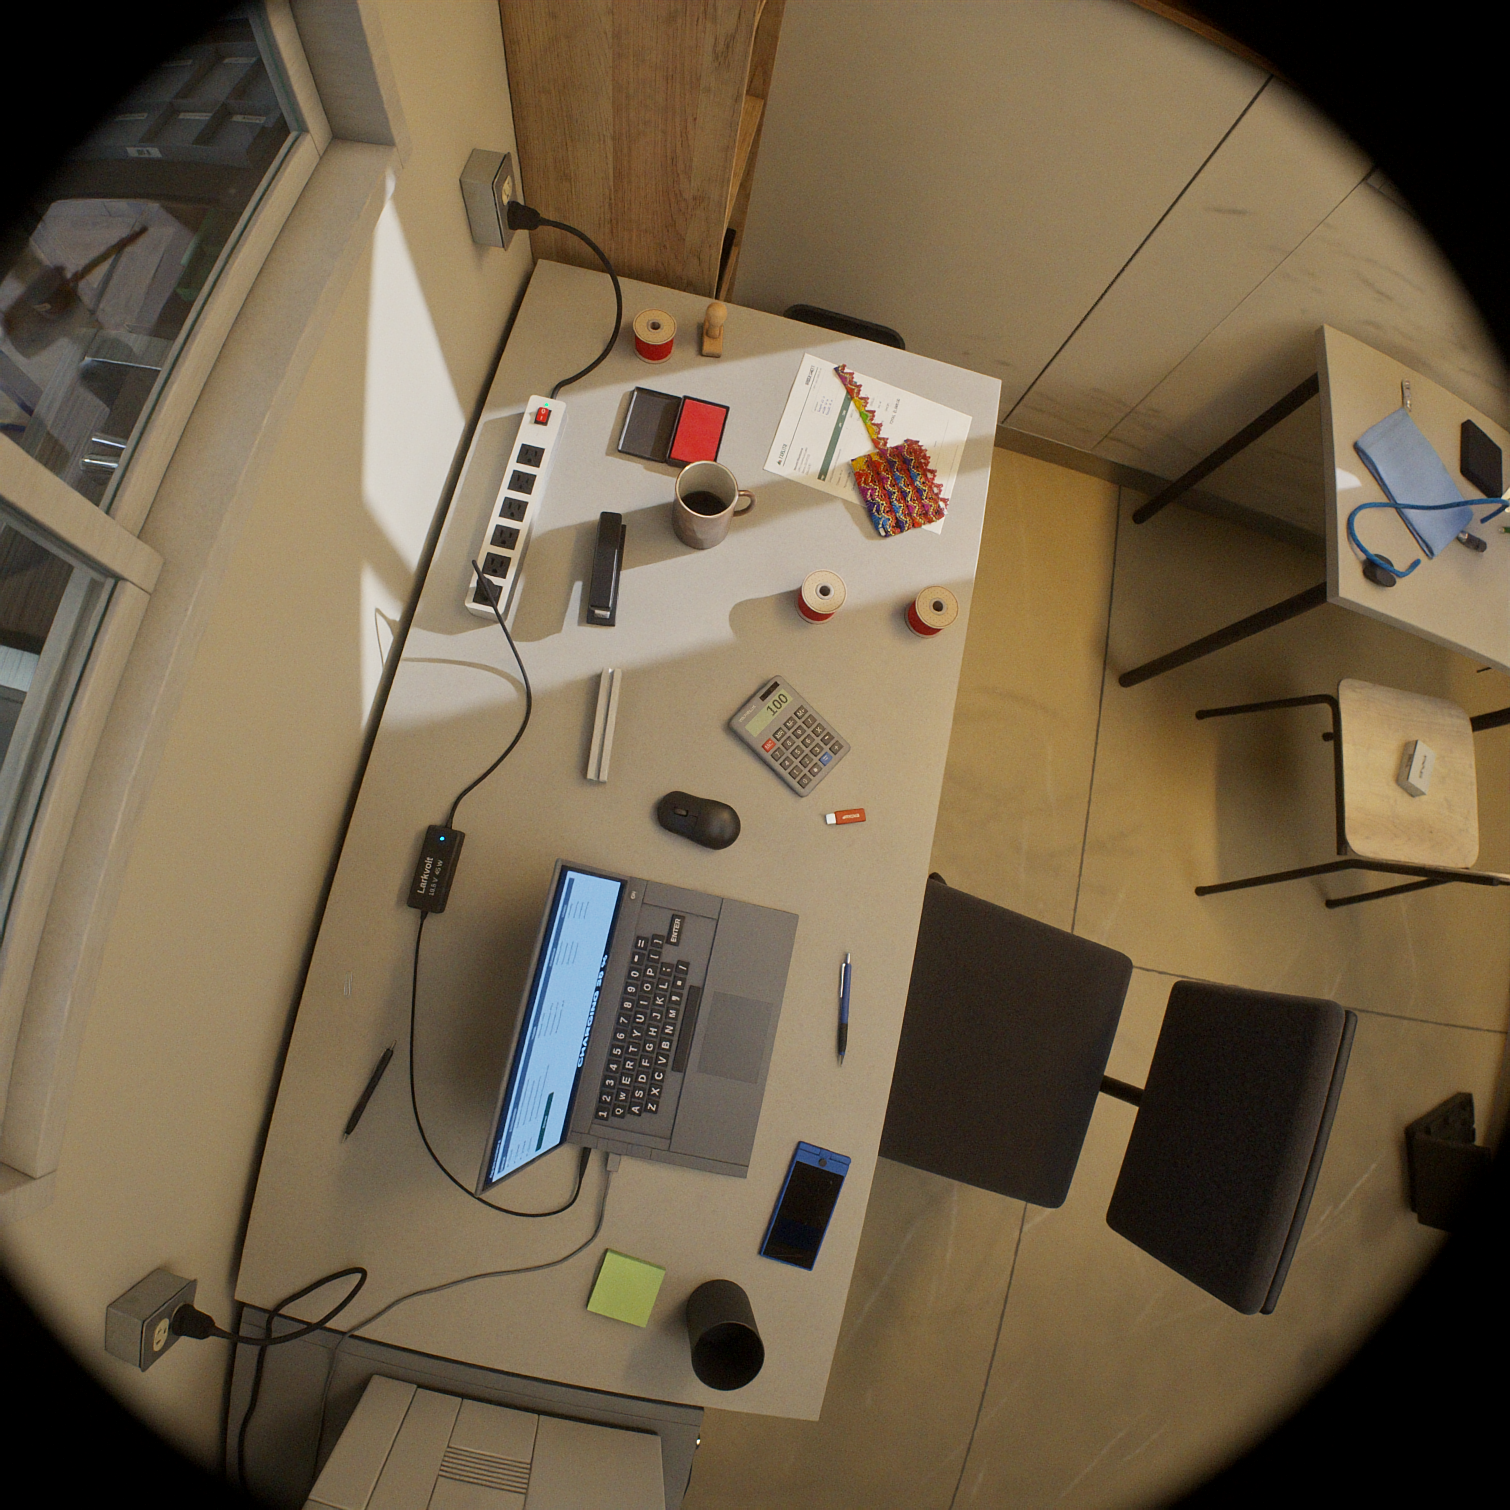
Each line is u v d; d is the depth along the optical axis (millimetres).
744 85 824
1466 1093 1802
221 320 591
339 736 926
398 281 769
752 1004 956
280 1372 864
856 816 1023
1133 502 2037
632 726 1022
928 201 1357
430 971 941
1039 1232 1670
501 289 1081
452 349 968
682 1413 909
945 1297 1624
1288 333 1400
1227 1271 847
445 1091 918
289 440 656
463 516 1050
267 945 846
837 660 1068
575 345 1115
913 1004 1271
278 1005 906
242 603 650
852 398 1142
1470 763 1503
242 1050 827
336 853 997
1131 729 1914
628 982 947
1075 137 1152
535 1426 854
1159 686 1944
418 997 934
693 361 1130
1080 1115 1266
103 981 556
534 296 1124
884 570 1100
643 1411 904
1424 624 1210
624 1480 789
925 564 1108
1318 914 1882
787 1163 943
